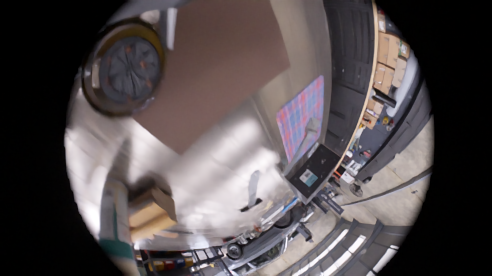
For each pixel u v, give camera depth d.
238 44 0.164
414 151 0.954
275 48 0.203
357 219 6.044
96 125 0.088
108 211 0.086
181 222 0.333
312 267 5.604
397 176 1.641
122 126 0.123
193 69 0.152
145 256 0.756
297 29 0.200
